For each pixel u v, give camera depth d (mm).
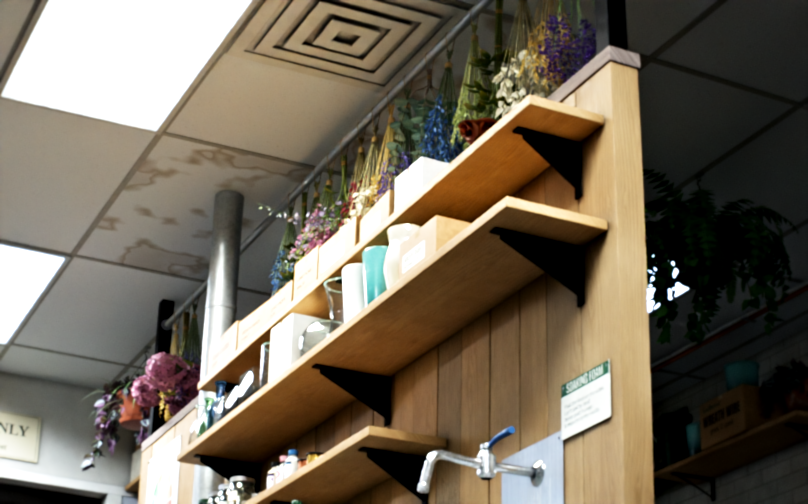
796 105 5236
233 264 5845
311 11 4765
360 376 4451
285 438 5050
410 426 4303
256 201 6038
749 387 6995
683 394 7924
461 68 5093
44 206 6120
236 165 5763
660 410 8086
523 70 4225
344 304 4286
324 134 5529
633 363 3399
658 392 7978
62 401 8035
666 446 7480
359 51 4957
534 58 4040
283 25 4846
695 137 5476
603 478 3353
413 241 3921
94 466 7370
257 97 5297
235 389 5405
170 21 4847
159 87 5228
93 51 5018
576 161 3723
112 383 7448
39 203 6096
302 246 5228
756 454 7157
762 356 7381
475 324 4063
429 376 4252
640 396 3376
